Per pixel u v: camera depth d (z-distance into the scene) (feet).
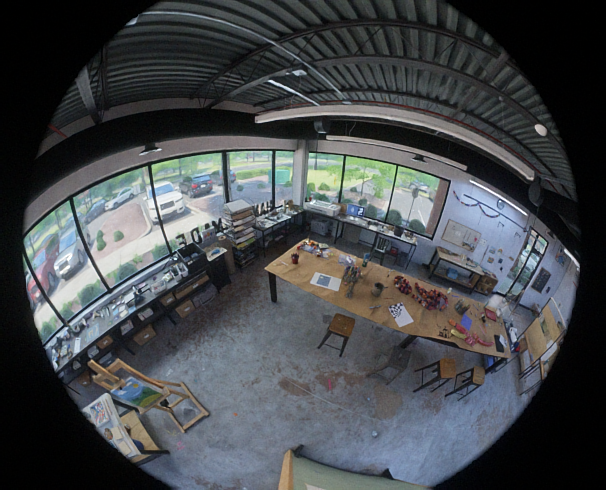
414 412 3.282
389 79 3.970
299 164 16.317
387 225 14.850
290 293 10.769
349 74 4.357
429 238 12.945
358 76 4.494
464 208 9.461
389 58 1.511
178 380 4.320
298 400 4.810
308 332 8.204
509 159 0.973
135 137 2.696
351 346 7.380
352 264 9.137
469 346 3.511
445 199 10.540
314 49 2.804
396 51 1.943
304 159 16.202
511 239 6.343
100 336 2.390
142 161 4.880
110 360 2.595
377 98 6.501
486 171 3.943
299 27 1.675
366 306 6.467
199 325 7.595
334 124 7.845
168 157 6.338
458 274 11.447
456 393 2.834
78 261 6.663
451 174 9.212
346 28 1.486
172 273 7.537
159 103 4.108
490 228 8.036
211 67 3.230
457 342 3.959
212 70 3.413
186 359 5.520
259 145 11.456
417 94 4.290
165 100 4.294
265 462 1.781
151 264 7.274
